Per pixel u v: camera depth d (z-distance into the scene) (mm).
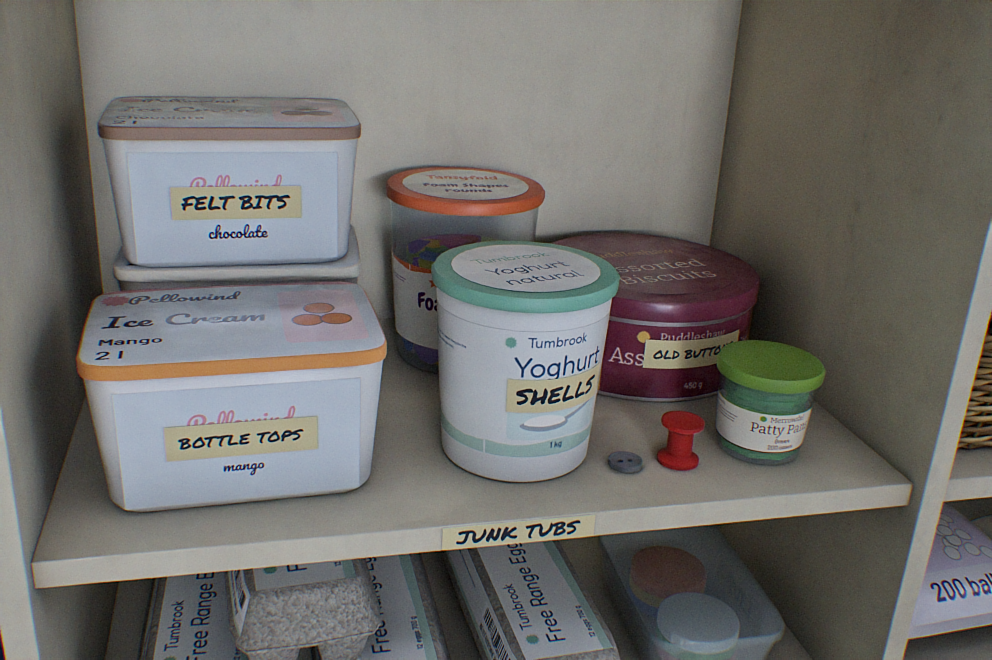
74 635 669
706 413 776
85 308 768
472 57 860
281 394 590
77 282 738
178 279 715
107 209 835
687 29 897
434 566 921
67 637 645
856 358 750
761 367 690
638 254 868
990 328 956
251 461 605
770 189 864
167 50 800
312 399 598
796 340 833
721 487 671
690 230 974
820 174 787
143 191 682
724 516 660
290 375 587
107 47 788
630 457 697
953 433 665
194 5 792
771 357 708
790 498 668
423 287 790
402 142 874
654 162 938
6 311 524
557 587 786
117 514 603
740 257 923
